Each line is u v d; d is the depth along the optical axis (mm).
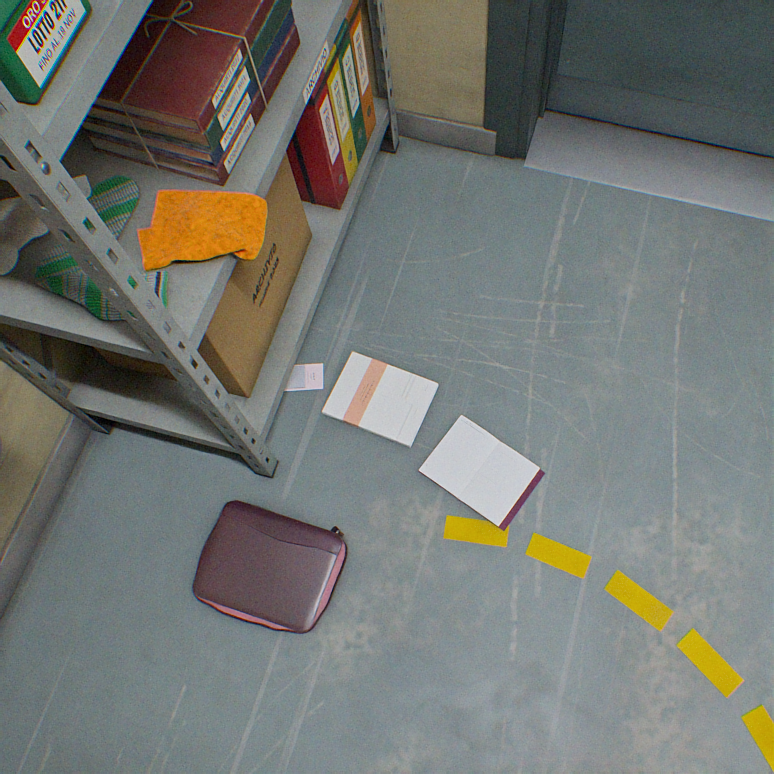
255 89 1086
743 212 1671
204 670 1320
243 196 1066
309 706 1299
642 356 1544
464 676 1317
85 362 1389
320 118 1289
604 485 1444
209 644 1335
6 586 1340
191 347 992
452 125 1668
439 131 1697
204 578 1347
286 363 1390
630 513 1424
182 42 1008
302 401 1505
